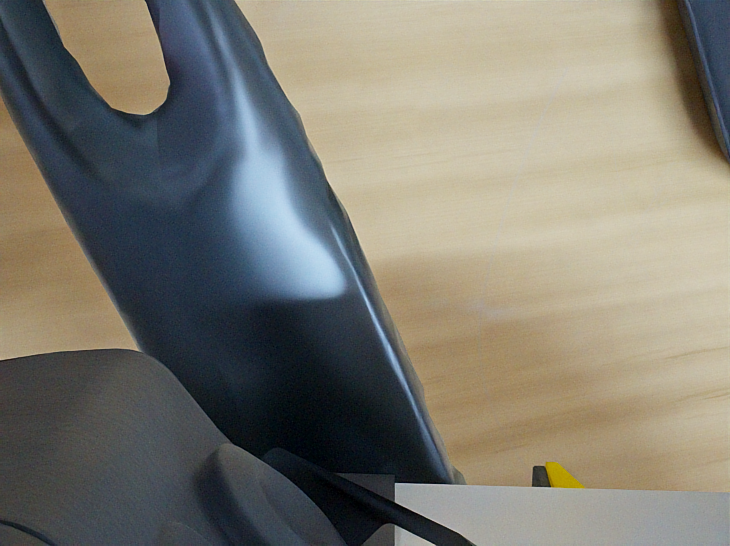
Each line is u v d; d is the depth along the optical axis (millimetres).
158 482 79
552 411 339
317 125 325
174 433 88
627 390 345
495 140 338
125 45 312
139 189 174
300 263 181
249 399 186
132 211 175
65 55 173
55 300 304
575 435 340
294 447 190
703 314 353
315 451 192
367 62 329
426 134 333
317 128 325
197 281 179
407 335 328
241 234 178
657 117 353
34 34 170
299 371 186
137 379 90
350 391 189
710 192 356
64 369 90
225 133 175
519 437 336
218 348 183
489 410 334
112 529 69
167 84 314
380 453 194
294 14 325
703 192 355
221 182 176
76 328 305
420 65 334
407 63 333
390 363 190
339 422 191
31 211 303
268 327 183
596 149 347
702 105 357
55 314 304
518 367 337
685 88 356
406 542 161
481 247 336
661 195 352
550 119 343
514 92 341
